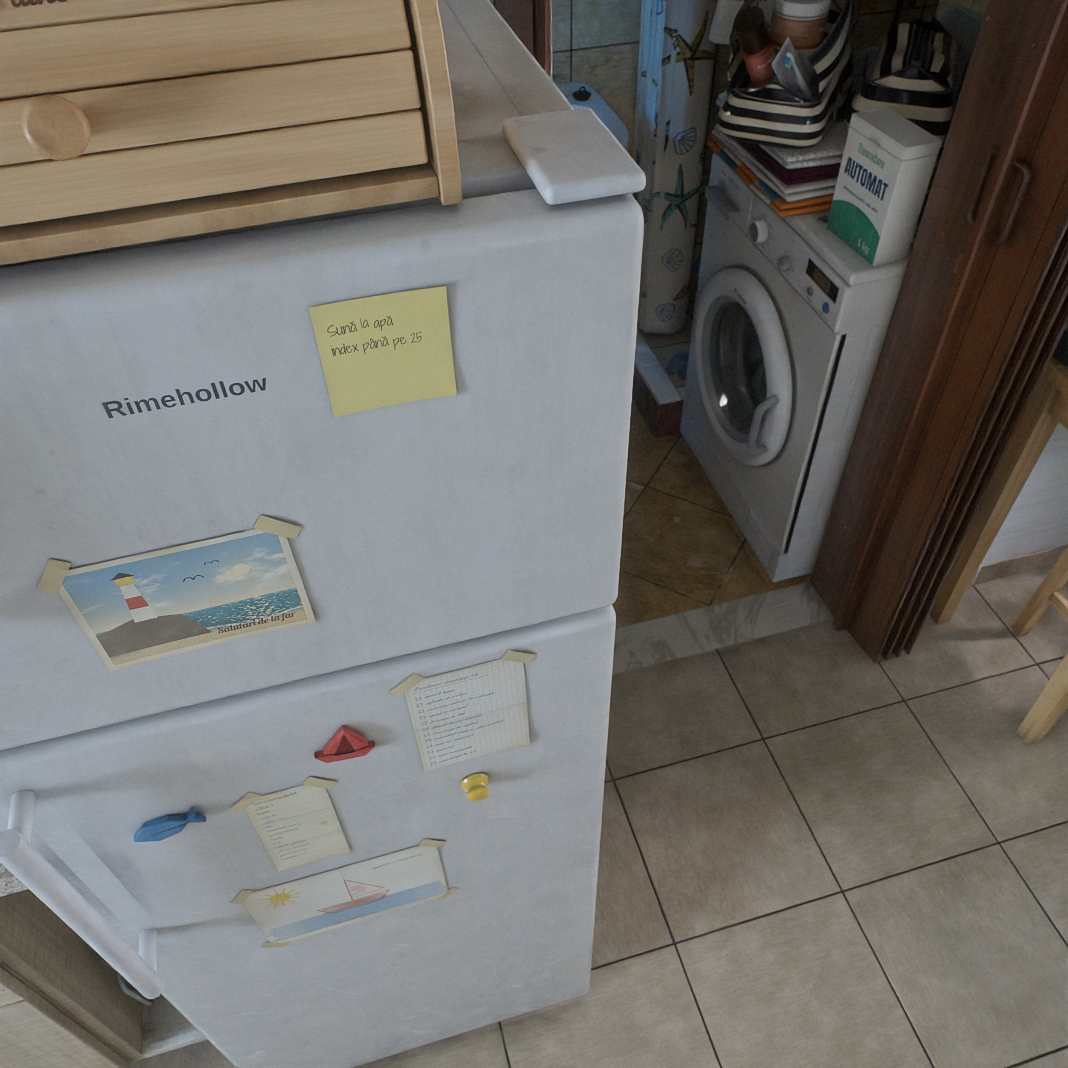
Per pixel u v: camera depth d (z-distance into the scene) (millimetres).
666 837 1752
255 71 448
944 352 1513
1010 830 1748
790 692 1976
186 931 961
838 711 1940
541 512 656
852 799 1799
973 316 1448
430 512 625
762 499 2123
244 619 646
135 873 850
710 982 1569
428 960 1211
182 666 666
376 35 456
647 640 2081
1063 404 1590
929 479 1659
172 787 769
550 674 808
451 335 528
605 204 509
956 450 1572
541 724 864
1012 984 1557
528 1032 1520
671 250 2497
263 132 462
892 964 1584
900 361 1653
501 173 535
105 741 704
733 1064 1482
